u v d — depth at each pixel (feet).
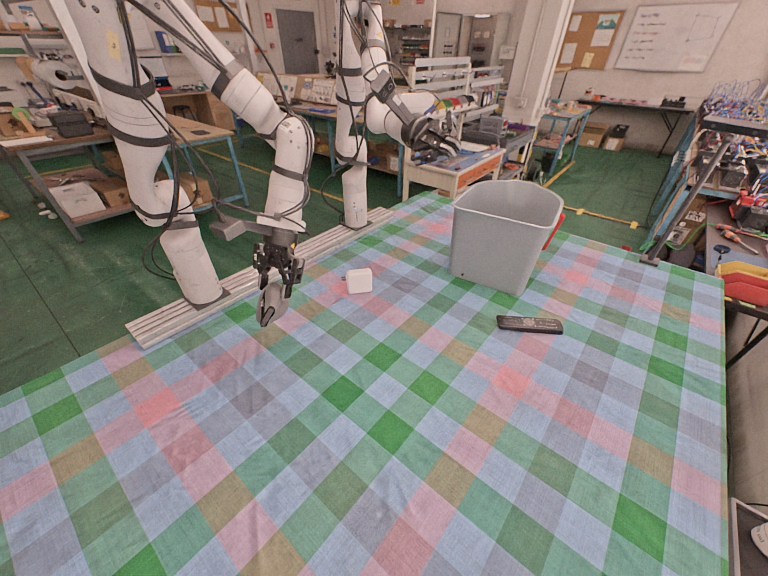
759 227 6.177
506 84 21.848
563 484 1.952
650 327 3.055
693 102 17.626
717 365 2.704
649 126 19.184
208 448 2.088
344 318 3.084
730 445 5.202
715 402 2.422
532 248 2.958
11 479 1.927
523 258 3.069
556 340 2.901
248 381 2.500
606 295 3.435
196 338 2.848
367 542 1.711
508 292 3.413
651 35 17.354
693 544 1.730
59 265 8.964
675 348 2.848
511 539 1.732
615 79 19.098
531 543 1.720
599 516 1.824
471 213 3.058
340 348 2.783
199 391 2.422
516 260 3.122
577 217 12.025
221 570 1.612
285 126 1.895
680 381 2.568
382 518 1.797
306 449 2.092
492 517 1.810
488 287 3.514
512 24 20.786
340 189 13.893
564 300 3.357
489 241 3.147
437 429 2.215
